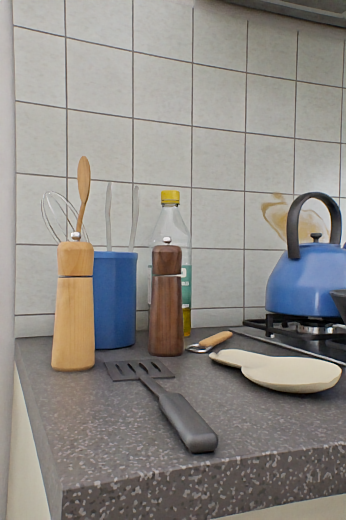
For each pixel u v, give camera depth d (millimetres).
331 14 1078
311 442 375
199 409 448
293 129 1098
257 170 1061
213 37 1023
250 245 1052
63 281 607
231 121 1037
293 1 1023
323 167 1128
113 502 309
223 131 1030
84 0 922
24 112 877
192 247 999
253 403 470
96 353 717
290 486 359
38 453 433
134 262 784
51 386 531
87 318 611
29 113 880
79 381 551
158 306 696
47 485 365
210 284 1014
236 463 342
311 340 764
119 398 483
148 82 967
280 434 389
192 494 329
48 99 893
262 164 1066
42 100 889
